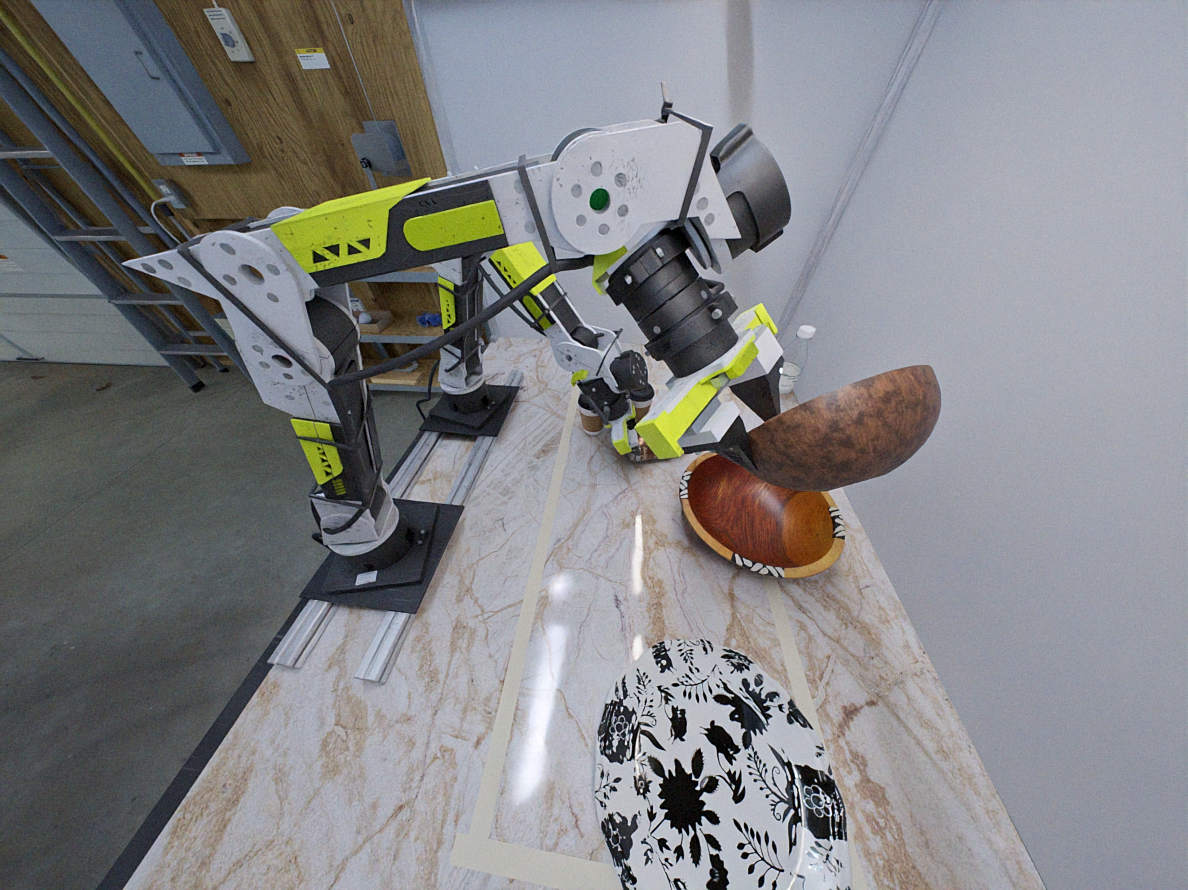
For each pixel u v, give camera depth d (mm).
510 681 428
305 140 1372
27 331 2254
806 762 360
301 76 1229
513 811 349
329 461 313
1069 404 321
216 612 1202
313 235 175
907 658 436
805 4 528
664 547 554
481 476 670
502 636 465
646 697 407
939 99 495
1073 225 330
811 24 541
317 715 408
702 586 508
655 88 618
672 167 168
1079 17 339
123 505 1548
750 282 854
